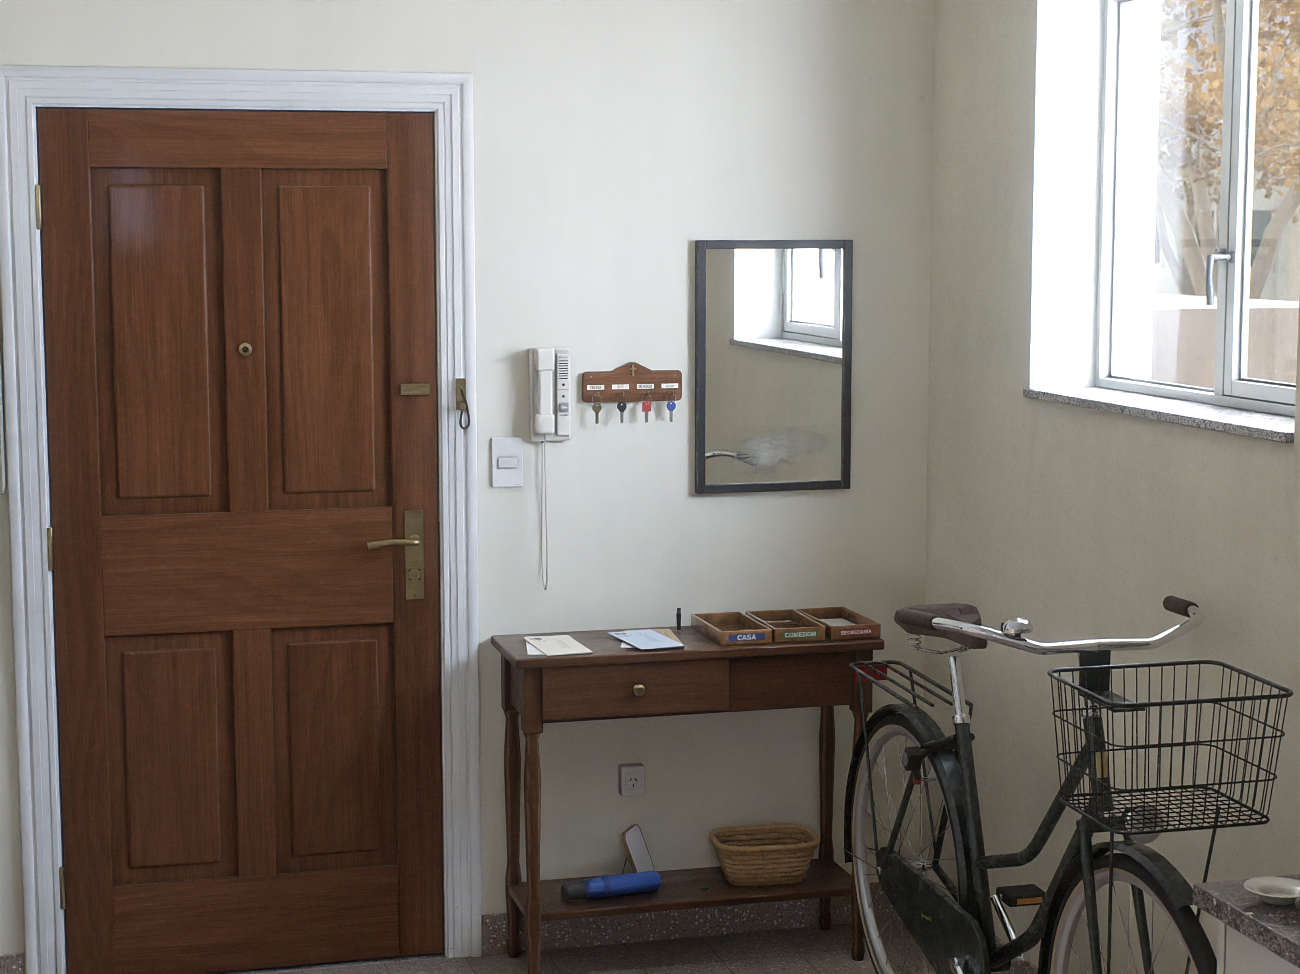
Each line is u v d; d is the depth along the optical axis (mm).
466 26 5055
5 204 4825
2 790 4989
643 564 5322
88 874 5065
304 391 5067
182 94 4901
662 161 5214
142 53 4876
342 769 5197
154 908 5114
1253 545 3969
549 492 5239
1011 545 5002
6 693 4966
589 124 5158
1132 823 3591
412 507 5159
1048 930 4117
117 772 5067
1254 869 4002
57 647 4985
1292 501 3836
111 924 5092
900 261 5400
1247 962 2929
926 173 5390
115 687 5043
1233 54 4291
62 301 4897
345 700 5179
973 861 4444
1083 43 4814
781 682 5144
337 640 5164
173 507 5028
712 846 5456
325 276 5048
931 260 5413
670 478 5313
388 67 5020
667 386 5268
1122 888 4518
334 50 4984
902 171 5374
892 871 4766
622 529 5297
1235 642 4042
